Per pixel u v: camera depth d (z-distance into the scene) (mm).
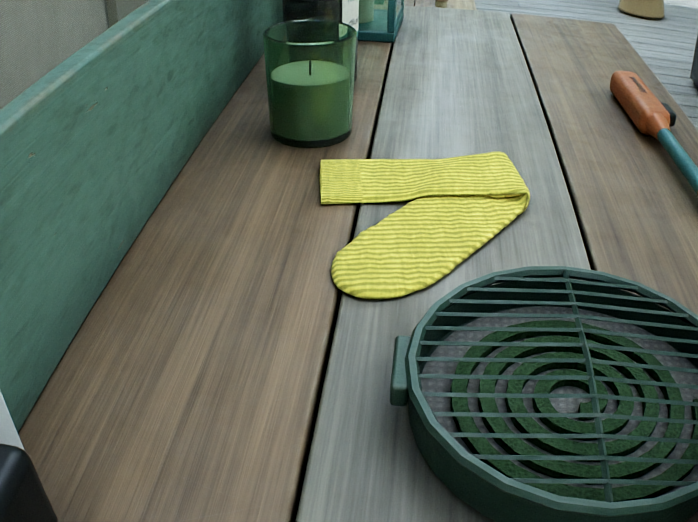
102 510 278
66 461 299
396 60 749
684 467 282
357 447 313
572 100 667
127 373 349
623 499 270
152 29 441
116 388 340
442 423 314
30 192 311
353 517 281
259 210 483
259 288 410
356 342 372
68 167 348
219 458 306
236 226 466
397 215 469
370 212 482
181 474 297
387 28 795
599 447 270
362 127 599
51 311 340
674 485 254
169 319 385
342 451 311
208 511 281
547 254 442
